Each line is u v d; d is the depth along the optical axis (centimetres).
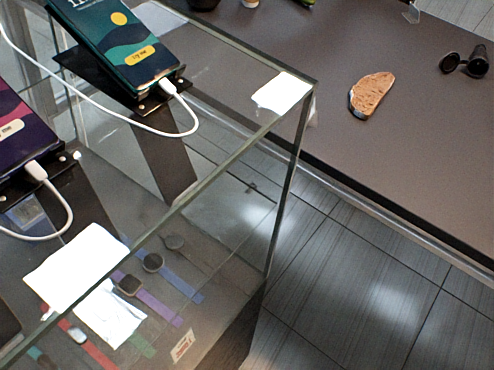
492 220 83.1
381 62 112.3
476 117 102.3
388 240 167.2
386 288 154.1
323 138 92.2
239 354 115.7
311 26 119.5
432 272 160.5
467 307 153.1
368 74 108.4
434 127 98.4
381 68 110.6
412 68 112.1
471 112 103.3
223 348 96.0
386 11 129.3
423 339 143.9
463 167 91.3
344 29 120.4
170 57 55.4
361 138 93.5
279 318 142.7
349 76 107.0
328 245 162.6
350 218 171.7
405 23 126.1
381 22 125.0
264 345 136.7
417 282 157.1
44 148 44.3
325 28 119.7
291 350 136.7
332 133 93.5
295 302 146.8
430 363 139.1
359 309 147.9
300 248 160.4
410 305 151.0
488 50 121.9
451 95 106.7
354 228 168.9
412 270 160.0
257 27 116.2
